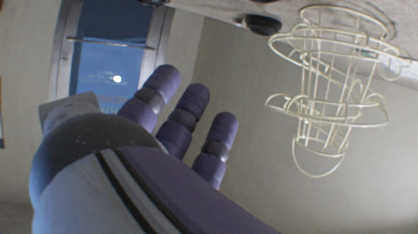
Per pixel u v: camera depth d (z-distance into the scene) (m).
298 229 1.085
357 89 0.884
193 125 0.114
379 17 0.203
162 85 0.101
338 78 0.968
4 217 1.078
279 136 1.264
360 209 0.812
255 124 1.430
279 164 1.250
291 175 1.173
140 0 0.297
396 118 0.720
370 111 0.828
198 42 2.078
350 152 0.899
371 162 0.804
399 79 0.579
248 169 1.459
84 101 0.051
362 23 0.250
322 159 1.022
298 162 1.142
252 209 1.400
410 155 0.650
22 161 1.371
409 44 0.236
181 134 0.106
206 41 1.968
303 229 1.058
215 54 1.838
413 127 0.649
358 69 0.731
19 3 1.033
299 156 1.140
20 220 1.183
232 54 1.652
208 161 0.109
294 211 1.126
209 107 1.875
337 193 0.929
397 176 0.688
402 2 0.139
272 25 0.390
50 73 1.394
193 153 2.066
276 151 1.275
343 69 0.899
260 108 1.400
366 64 0.562
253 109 1.451
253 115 1.448
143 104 0.090
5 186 1.262
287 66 1.233
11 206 1.258
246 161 1.480
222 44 1.763
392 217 0.667
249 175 1.448
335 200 0.931
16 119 1.281
